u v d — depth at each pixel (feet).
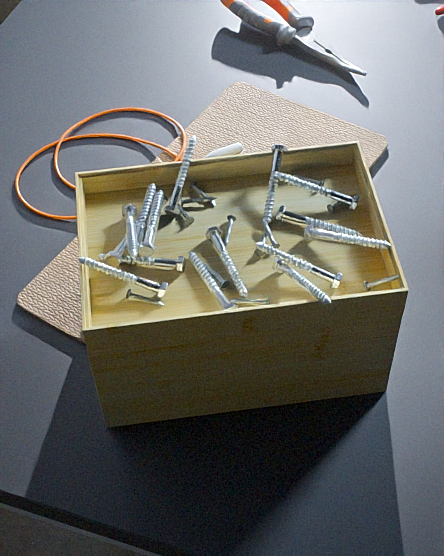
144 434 2.645
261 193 2.654
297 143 3.402
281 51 3.790
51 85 3.706
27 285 3.009
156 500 2.510
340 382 2.631
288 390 2.627
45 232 3.179
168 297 2.424
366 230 2.553
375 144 3.382
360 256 2.495
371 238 2.534
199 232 2.566
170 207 2.572
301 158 2.677
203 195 2.637
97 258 2.516
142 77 3.716
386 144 3.379
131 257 2.478
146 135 3.486
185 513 2.482
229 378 2.534
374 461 2.560
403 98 3.565
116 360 2.392
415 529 2.426
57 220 3.214
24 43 3.899
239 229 2.569
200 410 2.648
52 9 4.055
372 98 3.573
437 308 2.897
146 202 2.571
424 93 3.580
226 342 2.395
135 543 2.495
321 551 2.398
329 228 2.536
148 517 2.479
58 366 2.812
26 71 3.773
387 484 2.513
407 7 3.956
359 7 3.970
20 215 3.238
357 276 2.451
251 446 2.606
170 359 2.422
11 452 2.625
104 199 2.656
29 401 2.734
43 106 3.623
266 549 2.407
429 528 2.426
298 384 2.608
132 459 2.595
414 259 3.032
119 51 3.835
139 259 2.475
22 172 3.381
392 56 3.739
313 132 3.438
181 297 2.423
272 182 2.595
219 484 2.533
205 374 2.502
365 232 2.549
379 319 2.407
